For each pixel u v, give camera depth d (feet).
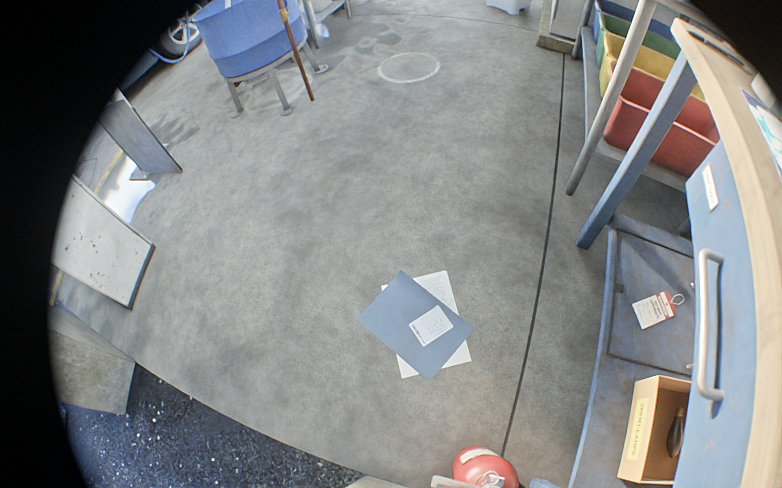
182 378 3.447
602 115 2.736
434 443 3.281
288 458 3.220
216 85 5.183
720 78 0.951
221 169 4.357
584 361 3.488
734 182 0.967
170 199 4.261
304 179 4.199
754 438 0.623
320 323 3.635
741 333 0.873
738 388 0.826
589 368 3.466
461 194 4.071
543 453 3.230
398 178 4.154
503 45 5.140
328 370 3.491
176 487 3.036
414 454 3.250
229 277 3.814
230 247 3.937
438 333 3.587
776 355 0.619
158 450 3.161
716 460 0.823
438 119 4.466
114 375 3.045
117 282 3.335
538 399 3.389
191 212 4.146
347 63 5.014
